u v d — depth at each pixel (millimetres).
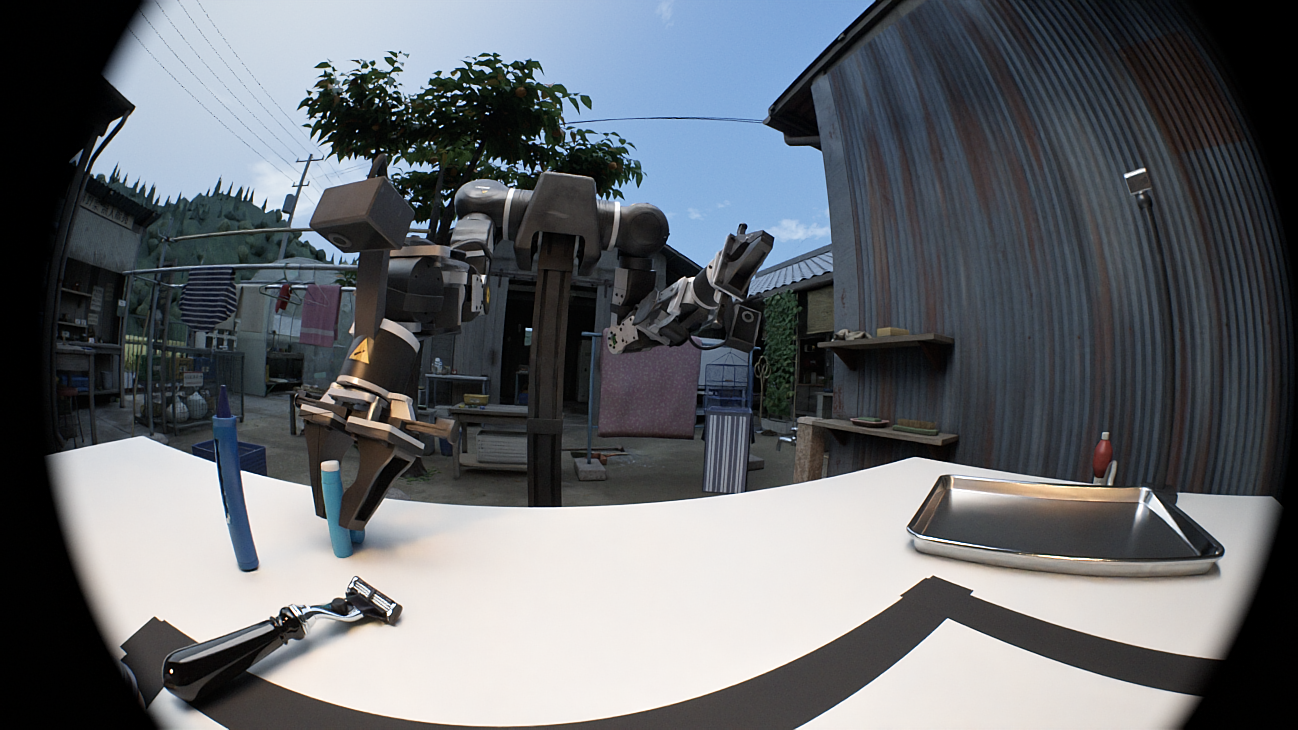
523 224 547
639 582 210
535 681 109
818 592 191
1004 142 652
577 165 2363
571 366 10112
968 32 624
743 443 2601
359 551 166
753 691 111
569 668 122
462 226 490
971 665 88
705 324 591
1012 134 618
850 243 1328
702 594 198
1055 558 123
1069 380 530
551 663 123
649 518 327
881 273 1182
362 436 179
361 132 1526
